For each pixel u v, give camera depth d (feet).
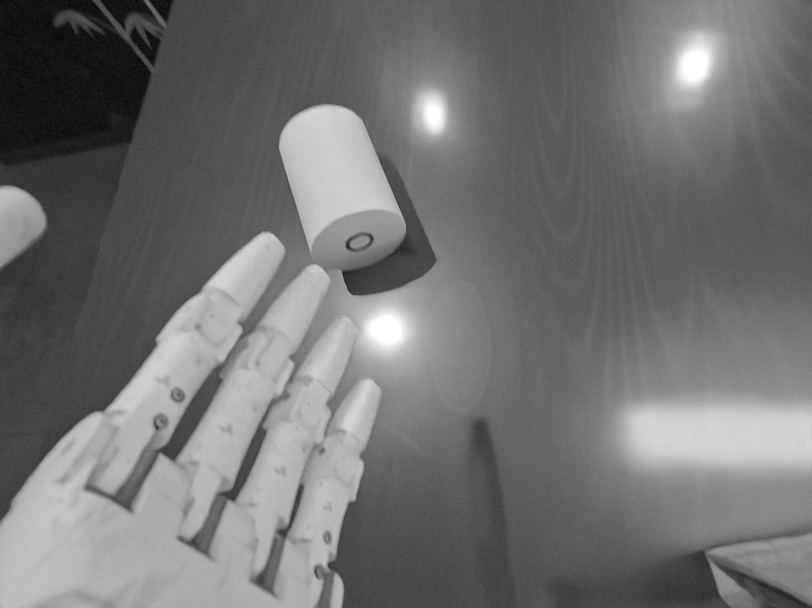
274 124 1.193
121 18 3.727
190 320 0.408
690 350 0.768
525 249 0.902
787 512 0.666
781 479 0.680
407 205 1.006
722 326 0.767
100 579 0.257
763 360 0.736
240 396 0.424
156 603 0.276
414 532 0.786
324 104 1.170
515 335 0.851
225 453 0.389
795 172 0.818
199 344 0.405
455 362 0.864
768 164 0.835
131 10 3.661
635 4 1.024
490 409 0.820
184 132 1.273
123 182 1.270
